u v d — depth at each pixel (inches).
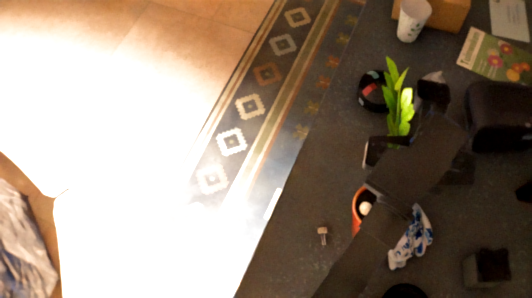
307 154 41.77
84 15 90.29
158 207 71.72
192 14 89.44
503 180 40.22
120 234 69.98
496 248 37.45
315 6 89.41
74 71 84.01
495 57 46.26
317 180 40.64
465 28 48.10
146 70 83.62
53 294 65.69
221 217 70.83
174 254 68.32
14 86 82.94
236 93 80.72
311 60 83.58
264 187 72.91
